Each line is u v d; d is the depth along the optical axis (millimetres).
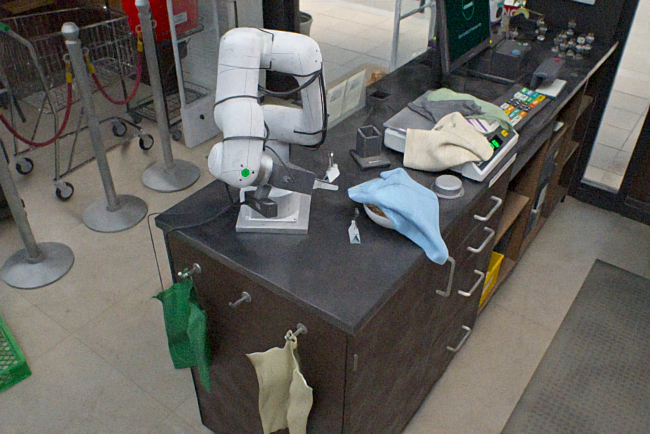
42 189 3159
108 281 2594
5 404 2073
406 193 1388
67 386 2143
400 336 1502
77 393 2120
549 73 2049
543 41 2551
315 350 1348
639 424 2042
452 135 1609
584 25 2661
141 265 2683
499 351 2310
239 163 1105
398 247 1412
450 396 2138
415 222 1369
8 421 2018
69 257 2682
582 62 2368
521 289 2594
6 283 2555
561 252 2801
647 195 2934
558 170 2690
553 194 2766
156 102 2973
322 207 1537
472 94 2102
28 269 2586
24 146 3522
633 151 2852
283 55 1151
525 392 2150
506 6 2902
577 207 3099
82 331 2358
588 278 2650
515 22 2710
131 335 2347
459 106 1741
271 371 1368
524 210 2437
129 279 2607
